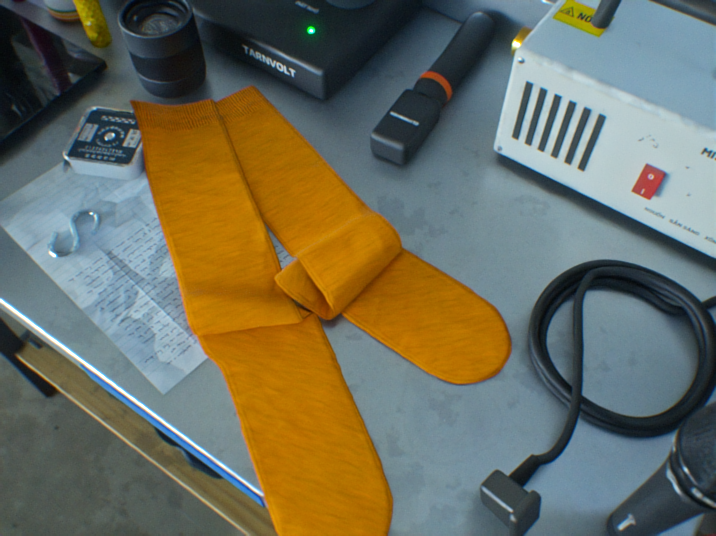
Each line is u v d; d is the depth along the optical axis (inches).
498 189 22.96
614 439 18.35
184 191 22.61
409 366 19.44
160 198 22.44
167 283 20.80
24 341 49.06
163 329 19.95
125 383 19.06
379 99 25.20
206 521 49.32
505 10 25.94
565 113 20.35
